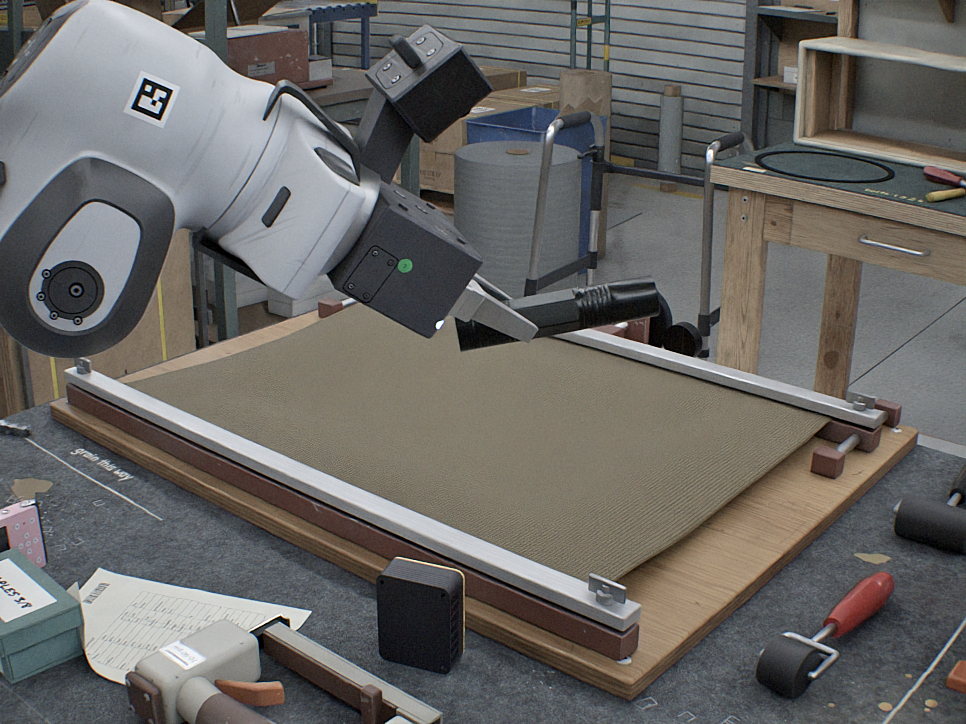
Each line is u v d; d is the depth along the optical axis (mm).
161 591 1029
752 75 5965
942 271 2284
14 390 2926
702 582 1024
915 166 2606
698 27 6118
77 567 1061
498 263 3965
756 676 904
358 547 1075
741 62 6018
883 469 1248
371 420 1315
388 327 1535
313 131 608
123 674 910
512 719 879
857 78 2938
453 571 924
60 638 913
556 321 718
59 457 1272
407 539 1040
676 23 6180
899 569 1077
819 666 899
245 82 607
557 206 3930
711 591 1011
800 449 1273
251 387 1355
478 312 686
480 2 6955
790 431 1261
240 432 1231
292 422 1263
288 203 585
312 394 1368
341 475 1146
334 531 1092
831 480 1205
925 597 1030
